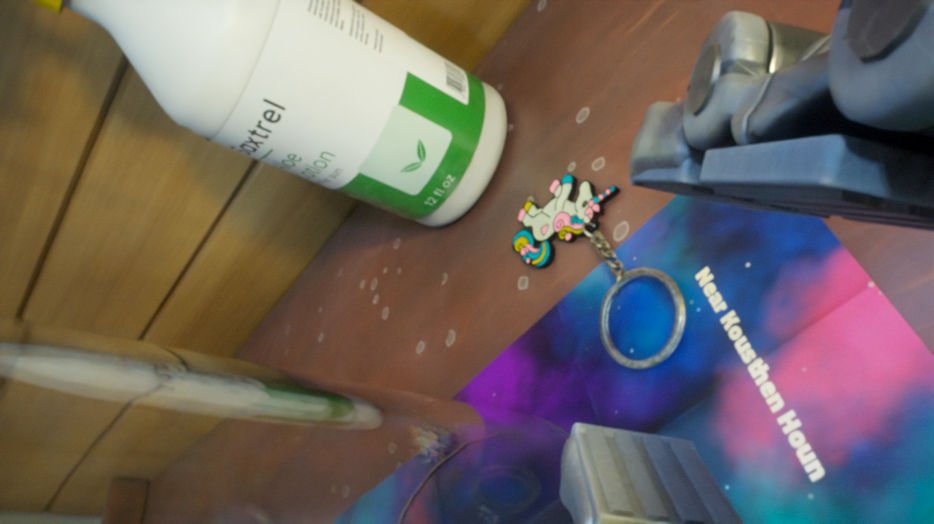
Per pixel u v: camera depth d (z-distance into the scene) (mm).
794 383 141
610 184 208
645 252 187
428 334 267
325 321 356
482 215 263
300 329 382
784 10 175
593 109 227
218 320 442
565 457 101
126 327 428
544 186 236
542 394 202
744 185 57
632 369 177
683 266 175
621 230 198
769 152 50
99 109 294
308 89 209
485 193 267
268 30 198
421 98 234
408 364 273
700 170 73
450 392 242
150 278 394
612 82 224
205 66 194
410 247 304
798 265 149
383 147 232
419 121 234
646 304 181
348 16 219
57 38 264
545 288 218
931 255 128
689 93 70
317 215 378
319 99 212
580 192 215
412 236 306
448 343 254
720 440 151
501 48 294
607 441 103
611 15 236
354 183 243
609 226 203
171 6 191
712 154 64
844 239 143
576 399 190
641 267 179
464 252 265
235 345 471
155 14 191
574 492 93
